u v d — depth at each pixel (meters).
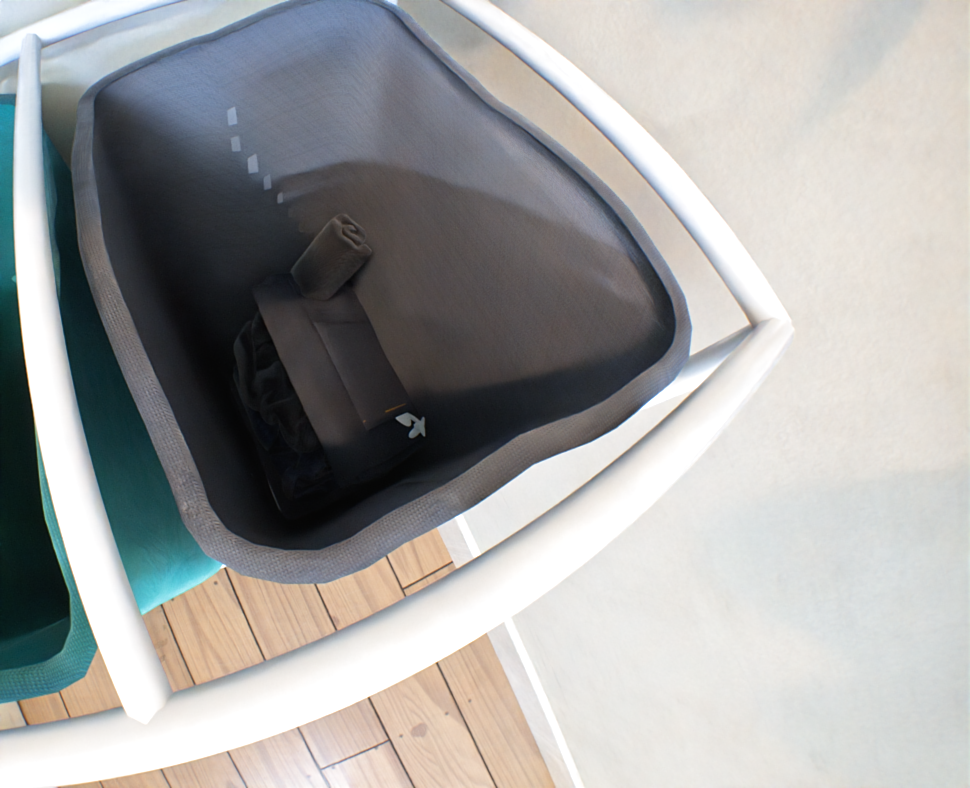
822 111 0.070
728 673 0.159
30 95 0.140
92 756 0.057
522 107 0.221
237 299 0.515
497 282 0.254
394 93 0.276
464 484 0.108
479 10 0.170
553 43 0.175
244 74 0.244
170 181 0.311
